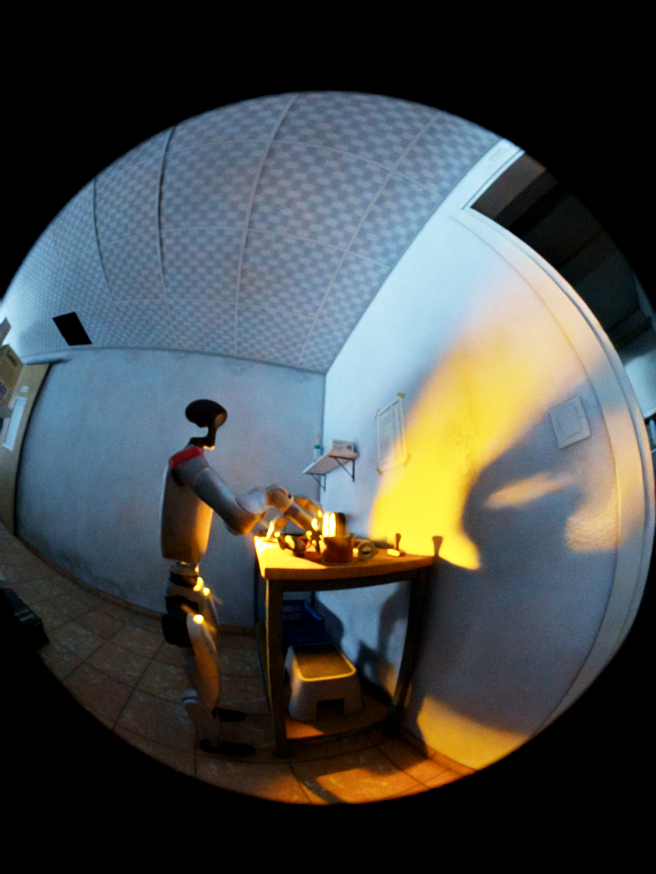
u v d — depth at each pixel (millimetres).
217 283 1108
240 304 1311
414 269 818
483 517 452
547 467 305
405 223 707
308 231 817
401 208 620
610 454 152
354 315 1428
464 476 540
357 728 314
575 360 224
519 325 362
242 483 1608
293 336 1659
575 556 188
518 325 365
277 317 1461
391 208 633
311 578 452
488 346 475
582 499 208
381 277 1095
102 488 1155
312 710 390
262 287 1192
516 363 389
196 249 816
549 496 289
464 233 464
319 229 805
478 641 321
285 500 566
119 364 1442
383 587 781
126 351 1496
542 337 302
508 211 468
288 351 1835
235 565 1407
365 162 375
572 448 247
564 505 248
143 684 313
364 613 853
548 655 122
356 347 1464
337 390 1738
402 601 653
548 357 296
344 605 1052
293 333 1627
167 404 1553
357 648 813
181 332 1492
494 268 393
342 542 530
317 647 711
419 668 444
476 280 477
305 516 574
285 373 2006
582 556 171
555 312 240
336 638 1040
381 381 1076
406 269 887
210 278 1057
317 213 705
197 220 621
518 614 261
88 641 311
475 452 514
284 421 1866
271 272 1083
